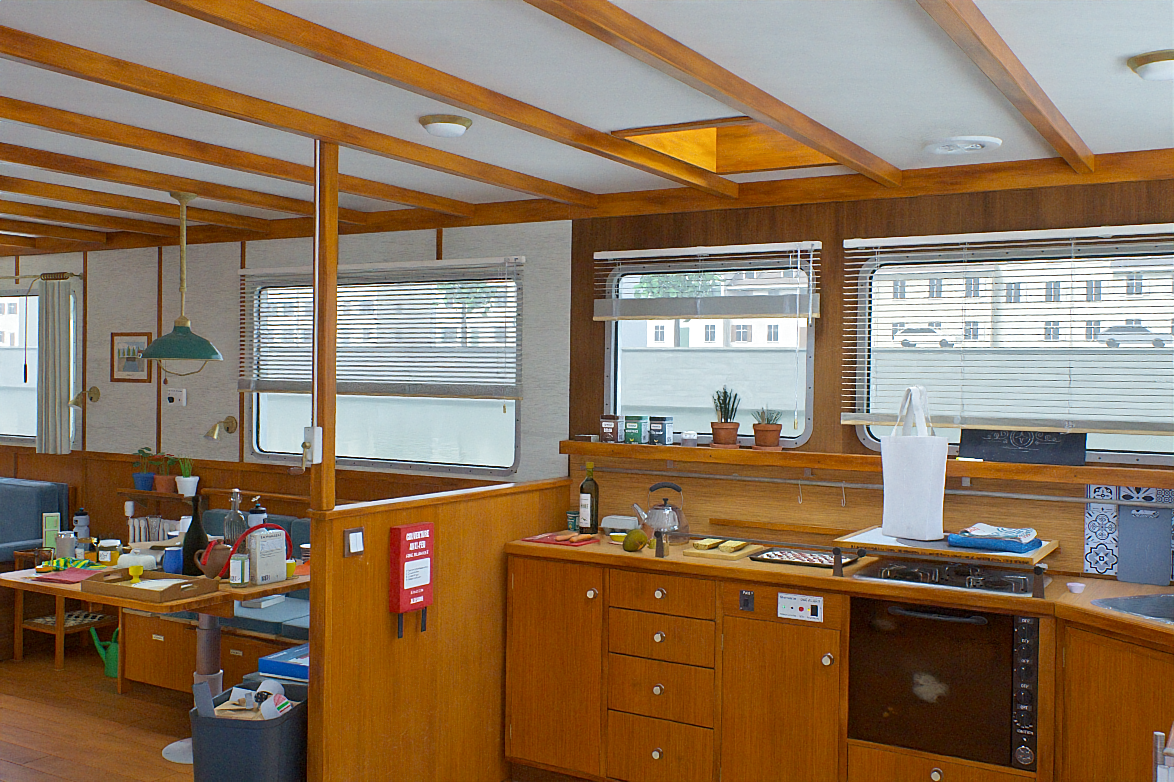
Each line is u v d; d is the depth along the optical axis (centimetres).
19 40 251.7
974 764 338.7
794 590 366.9
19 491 630.3
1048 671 328.0
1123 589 346.8
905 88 290.2
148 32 252.0
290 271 549.4
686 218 447.6
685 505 439.8
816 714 363.4
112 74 271.7
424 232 514.4
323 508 345.7
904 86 288.3
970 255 392.3
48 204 521.9
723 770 380.0
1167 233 361.9
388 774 373.6
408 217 516.5
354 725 359.2
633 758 397.3
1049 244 379.7
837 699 359.8
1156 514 356.5
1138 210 366.1
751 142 399.8
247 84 296.2
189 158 369.0
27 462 664.8
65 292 632.0
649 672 393.9
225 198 458.4
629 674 397.9
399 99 309.6
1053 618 326.3
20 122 319.1
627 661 398.3
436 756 395.0
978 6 226.1
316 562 348.1
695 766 385.2
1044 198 380.4
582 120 331.7
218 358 442.9
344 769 355.7
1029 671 328.8
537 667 417.5
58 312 629.2
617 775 400.7
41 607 612.2
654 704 393.0
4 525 636.3
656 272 456.8
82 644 627.5
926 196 400.1
